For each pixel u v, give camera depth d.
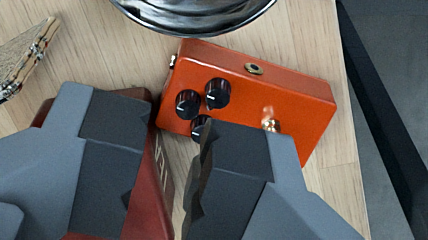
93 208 0.081
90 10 0.367
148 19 0.274
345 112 0.399
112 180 0.078
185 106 0.348
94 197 0.080
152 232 0.384
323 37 0.368
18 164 0.065
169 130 0.376
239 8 0.284
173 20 0.283
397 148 0.634
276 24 0.365
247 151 0.083
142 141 0.078
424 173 0.594
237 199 0.079
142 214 0.375
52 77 0.397
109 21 0.370
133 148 0.075
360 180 0.433
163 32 0.272
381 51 1.320
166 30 0.272
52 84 0.400
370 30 1.292
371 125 0.714
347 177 0.431
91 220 0.082
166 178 0.412
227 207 0.080
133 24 0.370
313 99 0.357
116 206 0.081
